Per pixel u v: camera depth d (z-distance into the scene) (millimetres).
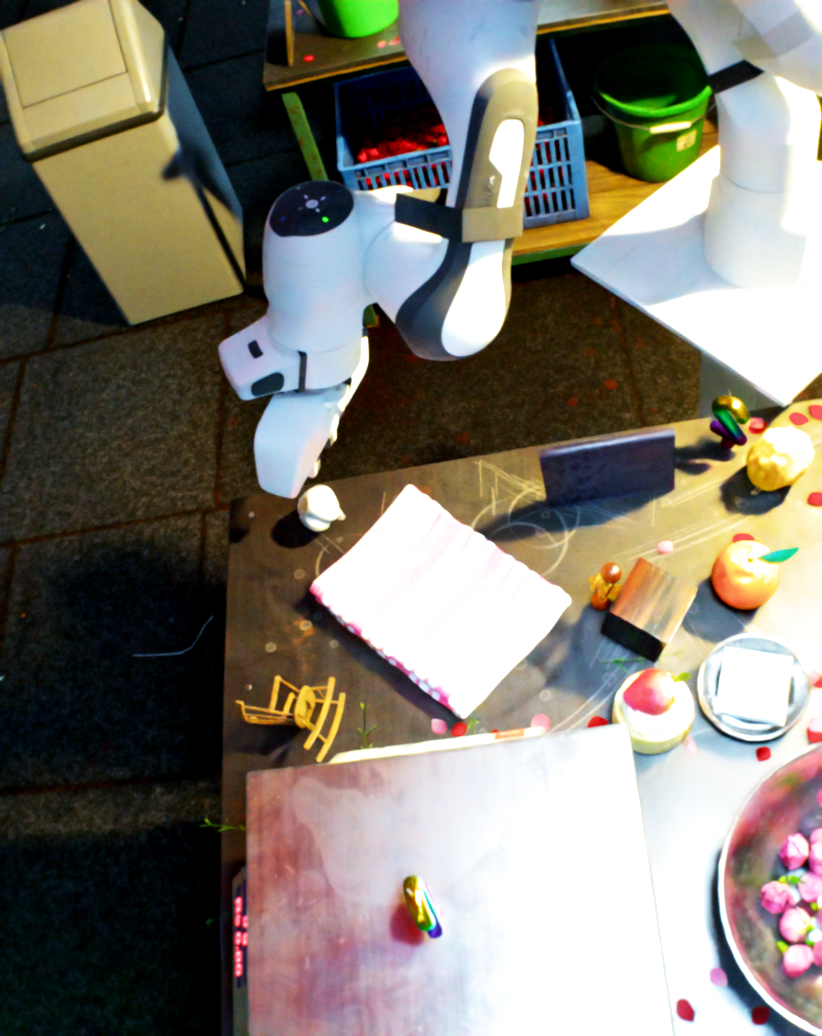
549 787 813
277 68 1849
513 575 1041
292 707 1033
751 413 1112
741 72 946
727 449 1094
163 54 2233
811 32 829
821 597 981
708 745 927
